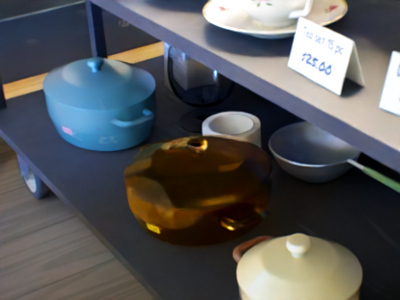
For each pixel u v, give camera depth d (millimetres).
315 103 646
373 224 1188
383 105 631
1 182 1789
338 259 965
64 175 1363
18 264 1513
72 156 1421
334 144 1352
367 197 1254
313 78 686
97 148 1417
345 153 1332
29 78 1904
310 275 938
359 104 640
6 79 1869
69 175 1362
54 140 1479
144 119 1365
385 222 1191
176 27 820
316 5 820
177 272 1109
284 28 785
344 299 928
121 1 905
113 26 1968
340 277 944
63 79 1446
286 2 753
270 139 1310
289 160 1245
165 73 1658
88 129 1392
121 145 1413
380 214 1211
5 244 1574
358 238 1159
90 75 1443
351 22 808
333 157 1343
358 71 664
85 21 1919
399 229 1173
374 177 1194
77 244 1561
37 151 1444
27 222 1639
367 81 679
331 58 666
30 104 1625
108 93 1391
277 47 758
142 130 1419
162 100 1610
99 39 1674
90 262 1507
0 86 1590
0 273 1491
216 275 1099
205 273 1104
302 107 657
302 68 699
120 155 1416
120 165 1384
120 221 1229
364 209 1225
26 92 1832
